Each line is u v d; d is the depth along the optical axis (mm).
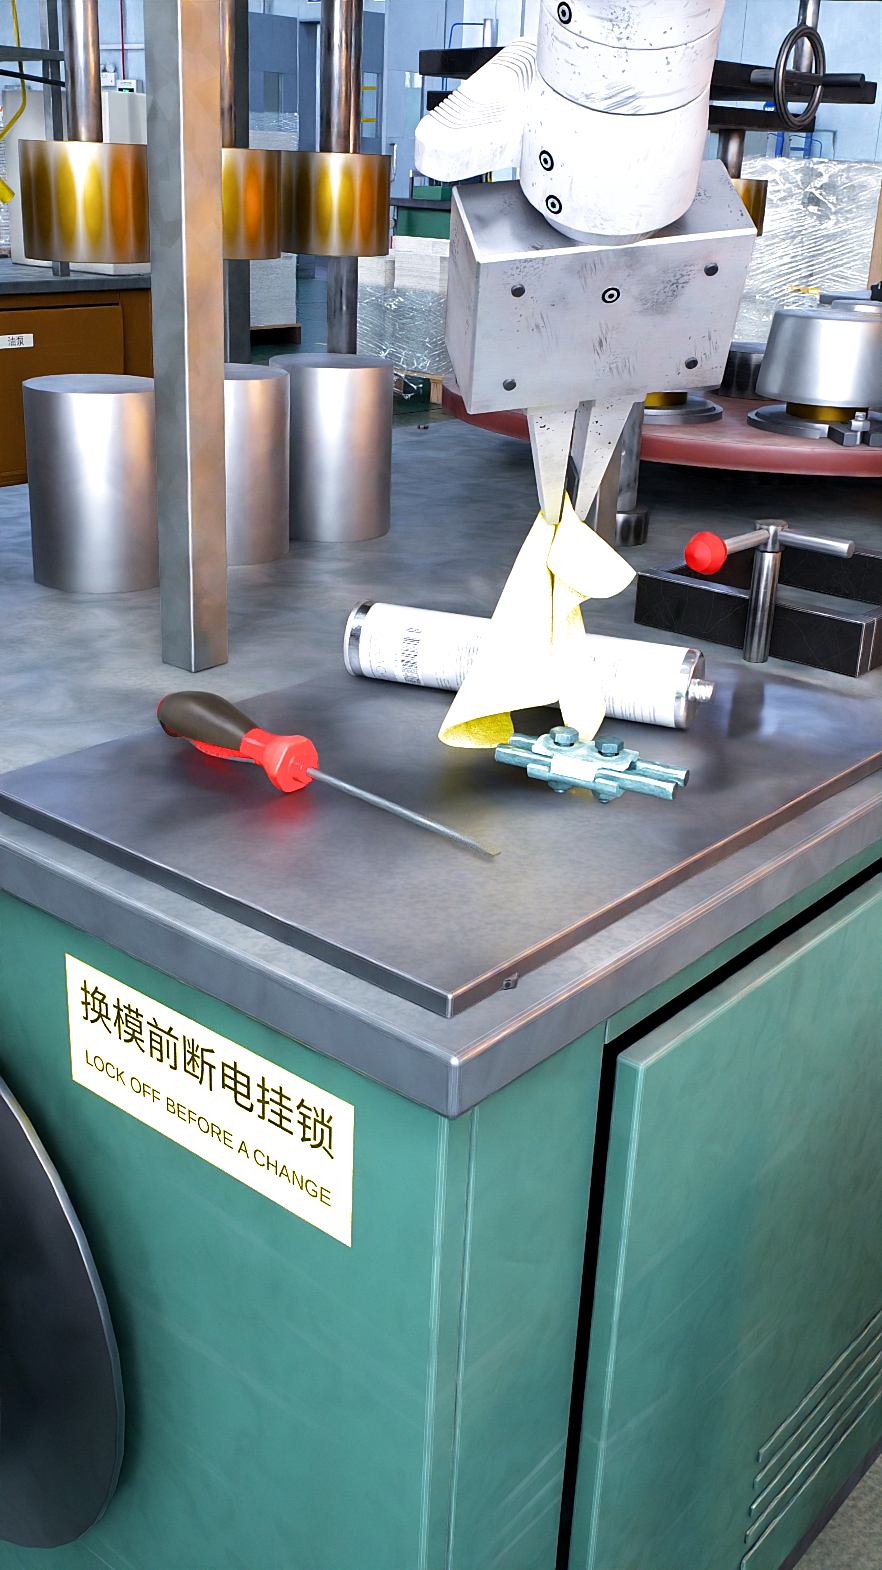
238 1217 754
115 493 1164
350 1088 672
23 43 16228
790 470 1442
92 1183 835
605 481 1329
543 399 717
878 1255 1105
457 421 2033
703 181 680
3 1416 909
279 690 956
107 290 3998
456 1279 682
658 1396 854
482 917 681
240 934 683
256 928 685
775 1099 869
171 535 995
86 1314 811
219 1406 812
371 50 12964
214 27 892
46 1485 896
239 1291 770
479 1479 753
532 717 928
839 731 927
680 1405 884
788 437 1483
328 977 650
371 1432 730
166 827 757
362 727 900
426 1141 649
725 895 743
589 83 588
